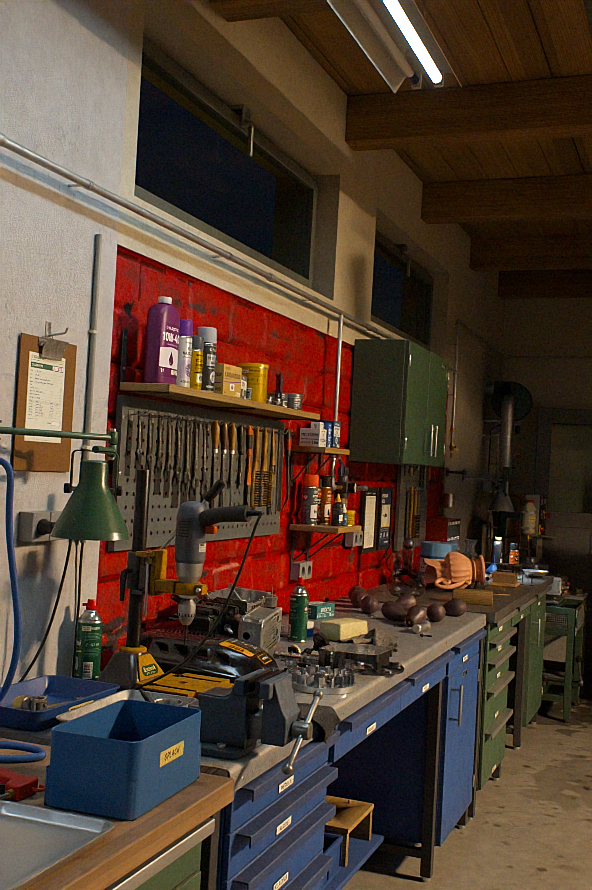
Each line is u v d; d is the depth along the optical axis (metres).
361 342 4.706
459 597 4.653
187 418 3.092
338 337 4.344
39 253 2.445
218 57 3.287
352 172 4.584
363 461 4.732
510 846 4.148
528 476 8.230
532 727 6.153
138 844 1.553
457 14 3.635
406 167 5.406
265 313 3.773
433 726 3.741
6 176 2.318
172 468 3.075
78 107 2.571
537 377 8.235
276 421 3.826
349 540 4.716
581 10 3.558
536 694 6.000
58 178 2.504
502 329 8.279
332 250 4.433
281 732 1.995
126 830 1.589
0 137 2.185
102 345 2.720
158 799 1.705
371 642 3.403
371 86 4.350
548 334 8.217
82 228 2.609
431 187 5.707
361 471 4.927
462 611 4.199
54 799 1.668
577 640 6.834
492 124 4.234
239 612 3.004
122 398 2.792
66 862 1.441
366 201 4.793
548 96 4.156
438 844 3.761
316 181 4.414
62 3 2.490
